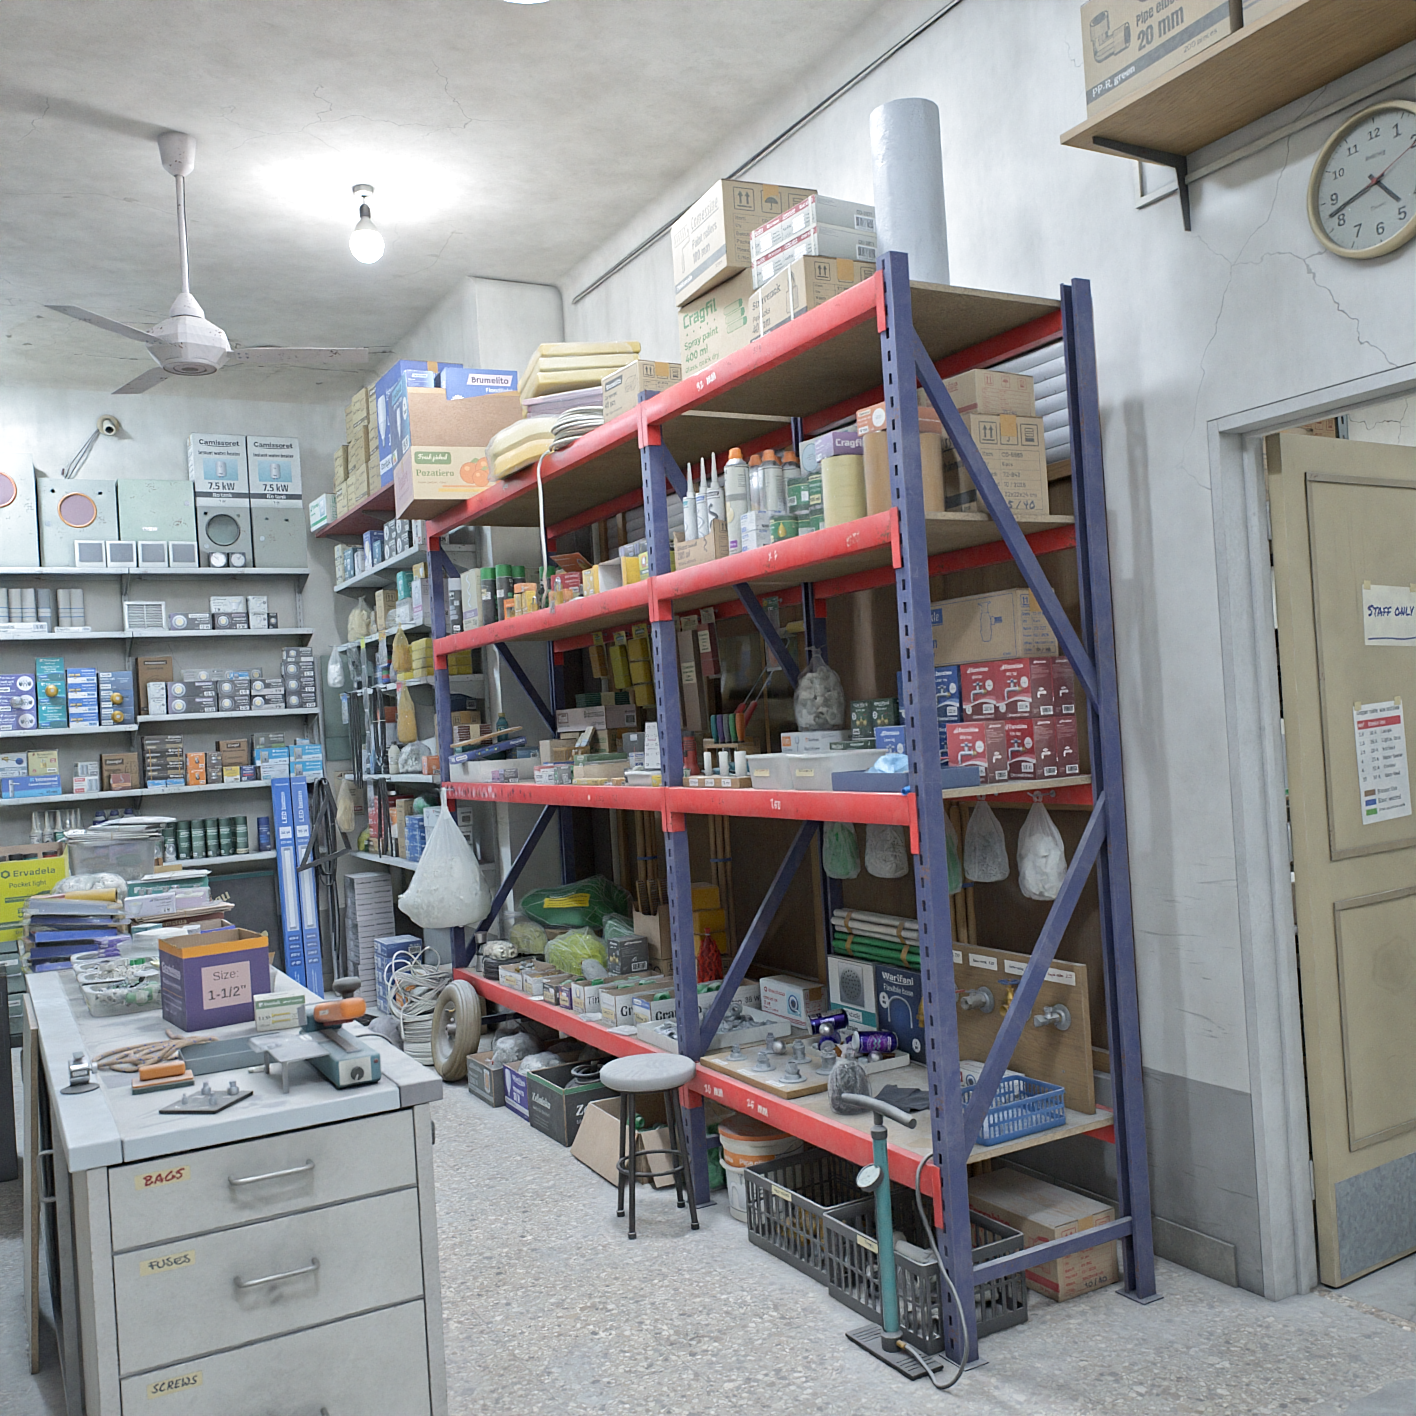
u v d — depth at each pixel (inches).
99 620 284.83
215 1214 87.23
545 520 231.03
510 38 159.85
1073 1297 124.10
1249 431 121.91
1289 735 123.31
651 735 165.88
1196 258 122.34
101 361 278.07
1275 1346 112.51
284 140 182.85
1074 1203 128.65
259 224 211.37
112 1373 83.87
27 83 163.32
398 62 163.84
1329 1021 123.05
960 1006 141.26
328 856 287.21
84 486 276.59
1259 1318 117.71
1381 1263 125.81
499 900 232.66
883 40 161.04
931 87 153.71
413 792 291.92
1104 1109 126.95
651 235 215.67
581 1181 164.77
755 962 203.68
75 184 192.60
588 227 221.22
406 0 150.28
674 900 154.33
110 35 153.70
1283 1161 121.78
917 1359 112.10
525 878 241.84
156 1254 85.43
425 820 250.55
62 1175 106.22
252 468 293.51
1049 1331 117.73
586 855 247.31
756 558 134.19
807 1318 123.25
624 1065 149.47
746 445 177.00
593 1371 115.61
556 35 159.82
